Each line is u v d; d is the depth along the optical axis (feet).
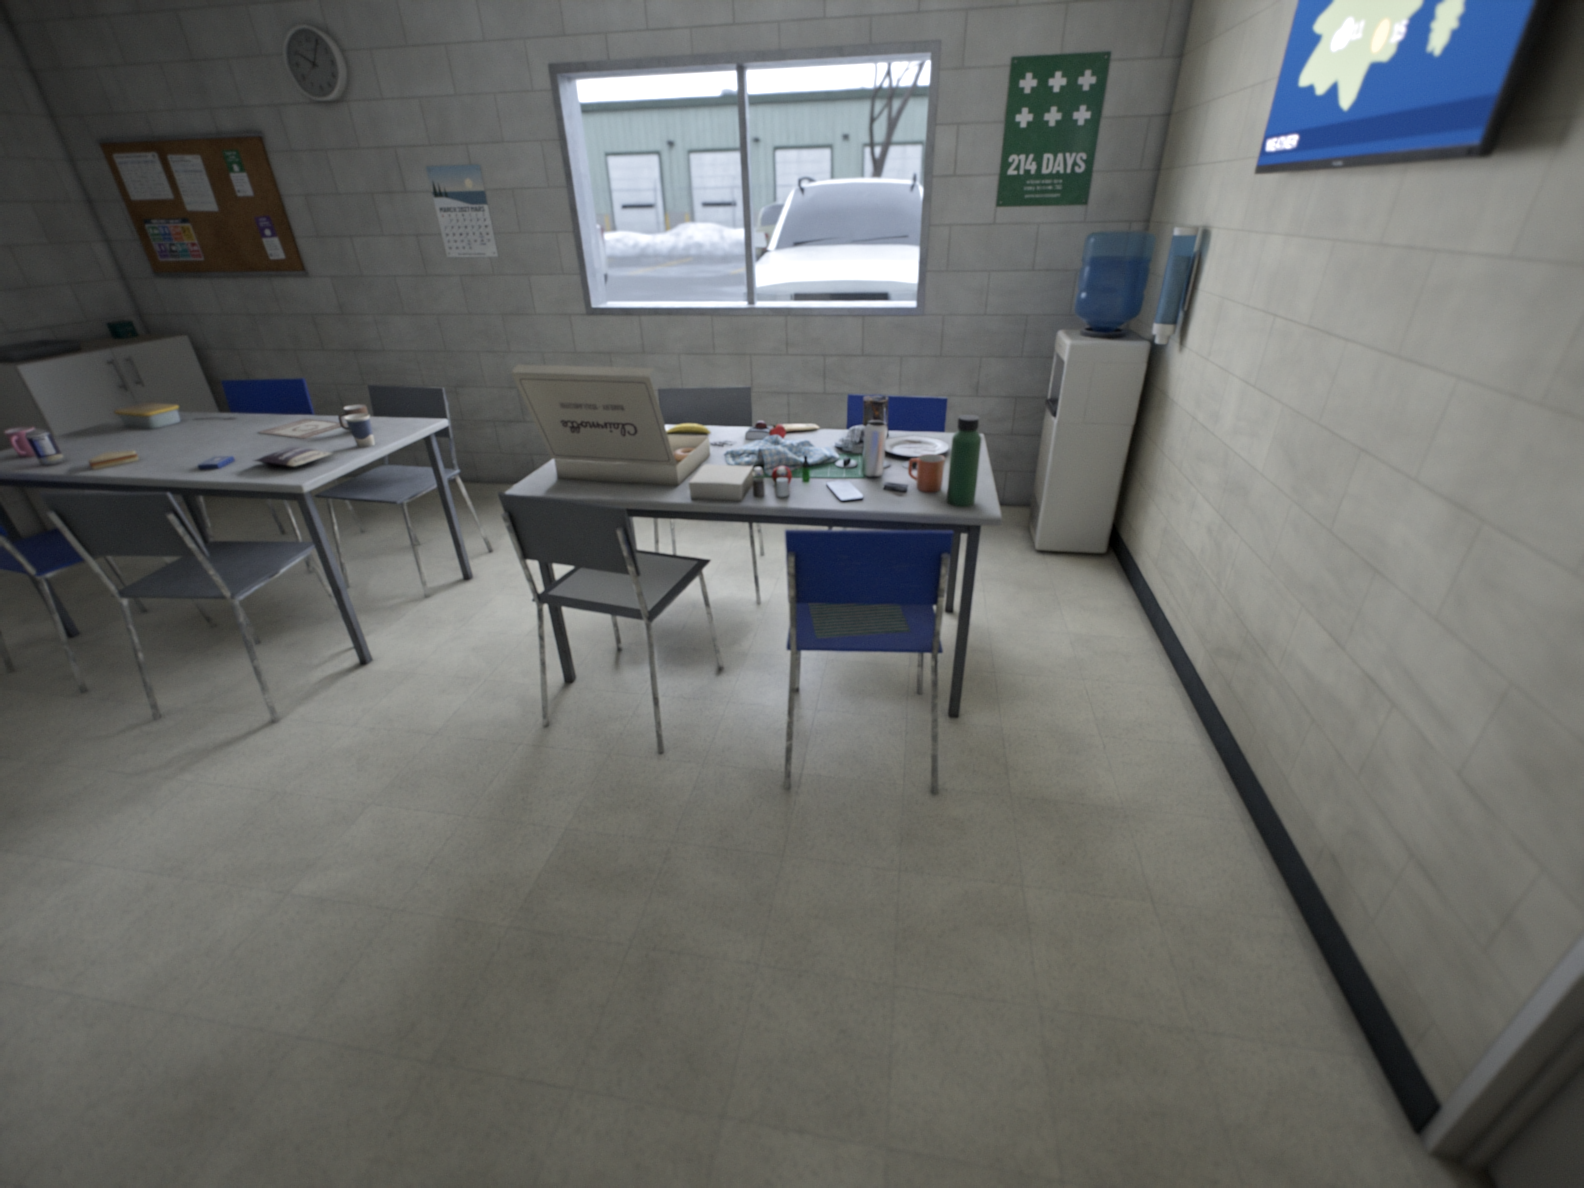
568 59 10.658
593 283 12.370
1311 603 5.620
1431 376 4.461
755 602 9.909
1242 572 6.810
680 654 8.803
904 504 6.618
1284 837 5.757
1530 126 3.838
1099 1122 4.263
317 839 6.325
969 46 9.774
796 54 10.139
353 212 12.304
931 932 5.392
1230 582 7.049
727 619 9.520
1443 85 4.182
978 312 11.375
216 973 5.226
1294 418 6.049
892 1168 4.083
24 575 11.169
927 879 5.813
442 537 12.117
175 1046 4.772
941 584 5.649
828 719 7.636
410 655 8.915
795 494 6.906
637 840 6.236
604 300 12.837
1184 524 8.327
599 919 5.552
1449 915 4.047
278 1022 4.899
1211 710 7.249
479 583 10.594
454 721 7.744
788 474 7.006
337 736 7.565
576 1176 4.083
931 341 11.708
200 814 6.620
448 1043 4.750
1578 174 3.534
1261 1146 4.139
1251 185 7.144
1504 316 3.930
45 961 5.340
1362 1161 4.064
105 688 8.431
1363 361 5.156
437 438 14.181
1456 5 4.117
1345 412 5.333
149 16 11.356
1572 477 3.463
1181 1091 4.401
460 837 6.309
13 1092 4.542
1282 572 6.084
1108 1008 4.860
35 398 11.361
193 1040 4.804
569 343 12.774
